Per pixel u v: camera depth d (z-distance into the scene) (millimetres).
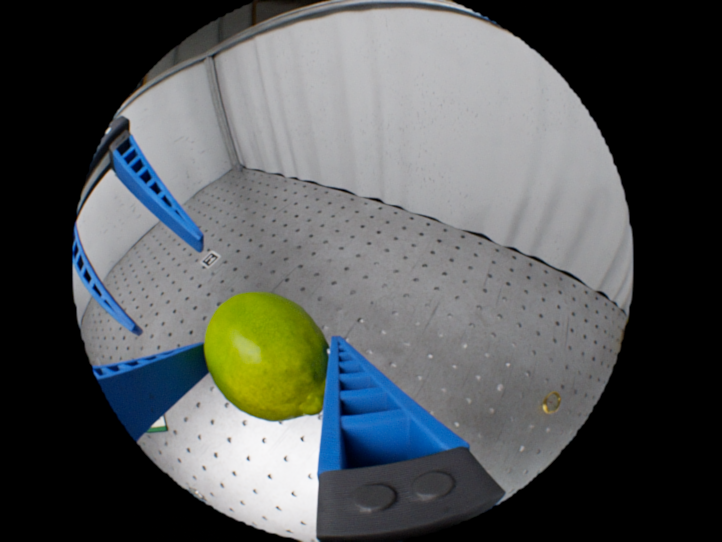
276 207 820
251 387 83
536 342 427
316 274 615
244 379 83
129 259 732
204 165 967
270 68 637
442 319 497
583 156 333
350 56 495
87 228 529
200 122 848
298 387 88
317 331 107
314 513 255
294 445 350
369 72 518
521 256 591
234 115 882
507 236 595
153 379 63
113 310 73
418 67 438
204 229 785
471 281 554
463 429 343
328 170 831
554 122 339
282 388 86
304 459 332
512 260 584
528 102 349
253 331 91
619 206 296
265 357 86
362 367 66
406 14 336
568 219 453
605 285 448
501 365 411
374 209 764
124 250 753
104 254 659
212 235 761
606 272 419
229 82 760
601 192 342
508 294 518
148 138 669
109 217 637
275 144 884
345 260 630
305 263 634
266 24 459
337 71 553
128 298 596
